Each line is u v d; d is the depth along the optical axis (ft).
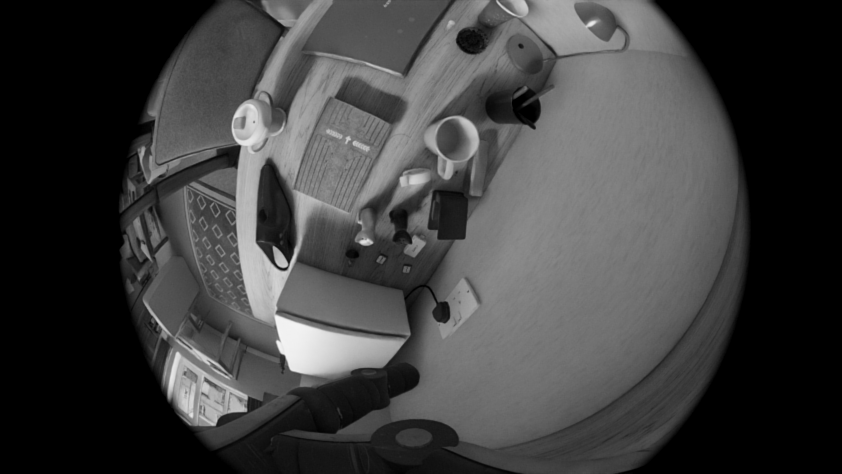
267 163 0.916
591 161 0.715
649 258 0.374
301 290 1.152
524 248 1.006
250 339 4.923
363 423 1.276
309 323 0.987
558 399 0.460
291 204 1.125
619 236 0.527
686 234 0.217
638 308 0.359
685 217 0.226
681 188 0.242
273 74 0.606
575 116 0.827
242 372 3.734
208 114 0.443
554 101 1.003
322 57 0.686
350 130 0.916
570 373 0.492
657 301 0.289
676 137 0.223
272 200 0.957
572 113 0.849
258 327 4.654
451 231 1.334
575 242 0.729
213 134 0.620
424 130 1.148
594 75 0.648
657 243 0.350
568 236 0.773
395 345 1.297
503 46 0.887
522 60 0.930
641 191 0.445
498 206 1.319
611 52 0.342
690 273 0.172
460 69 0.962
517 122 0.973
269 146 0.866
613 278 0.507
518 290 0.945
